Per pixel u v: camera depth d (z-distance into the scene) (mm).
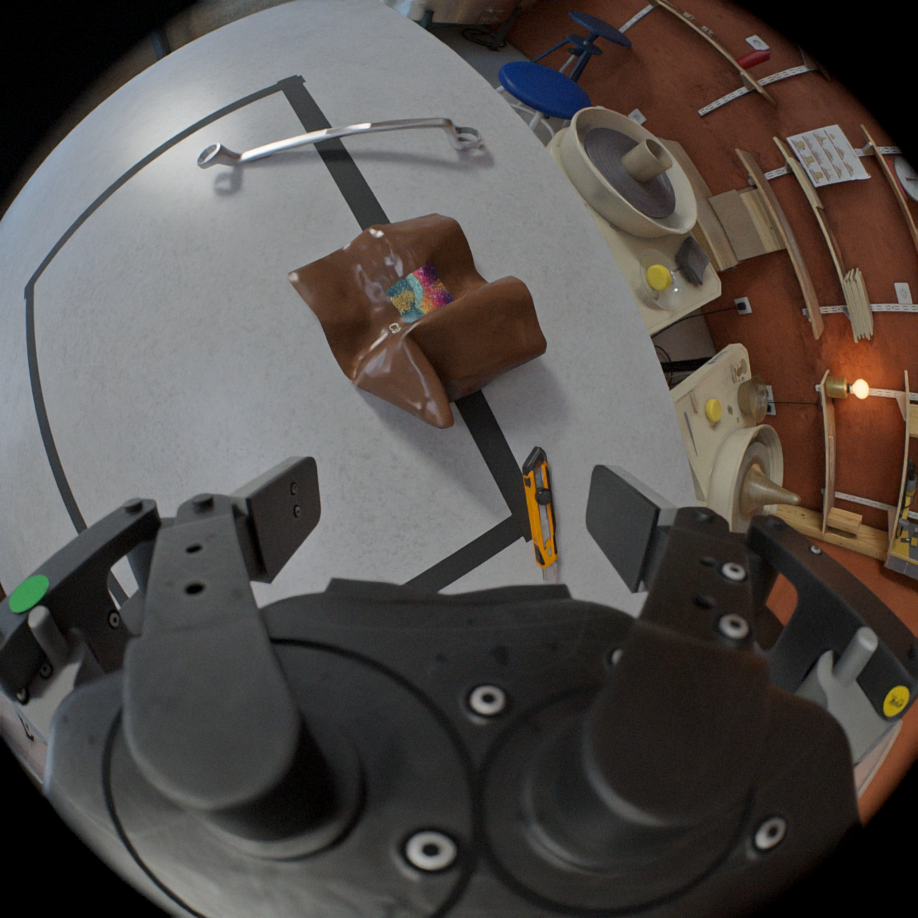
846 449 880
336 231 286
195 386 270
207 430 282
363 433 330
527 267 349
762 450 892
